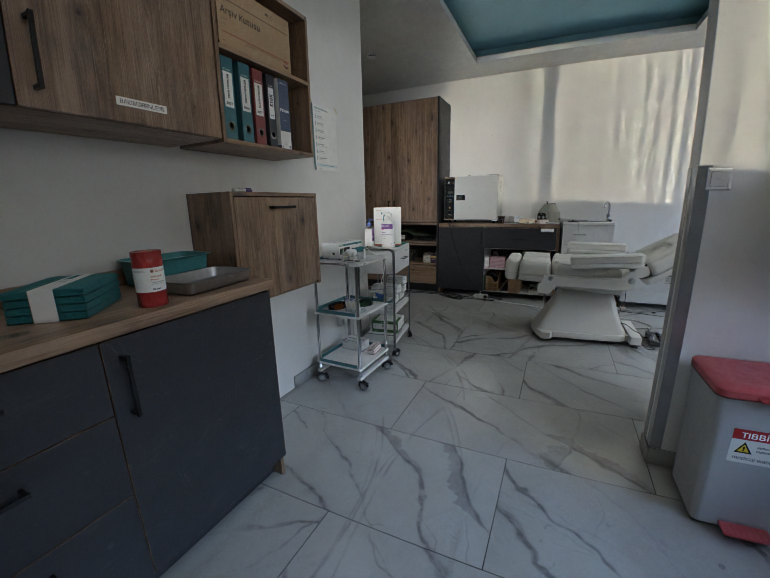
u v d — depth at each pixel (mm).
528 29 3628
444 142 4663
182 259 1365
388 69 4259
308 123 1895
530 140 4479
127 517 972
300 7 2128
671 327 1474
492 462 1667
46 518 797
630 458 1652
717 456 1209
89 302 949
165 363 1048
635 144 4023
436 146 4493
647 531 1271
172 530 1104
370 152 4885
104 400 901
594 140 4187
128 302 1096
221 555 1230
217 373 1223
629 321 3262
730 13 1176
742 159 1254
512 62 4081
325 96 2437
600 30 3619
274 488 1539
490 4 3153
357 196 2945
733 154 1262
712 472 1227
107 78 982
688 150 3825
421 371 2607
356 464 1678
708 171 1301
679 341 1467
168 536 1093
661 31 3322
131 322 938
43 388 781
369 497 1482
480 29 3630
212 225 1549
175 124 1179
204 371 1175
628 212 4202
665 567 1134
